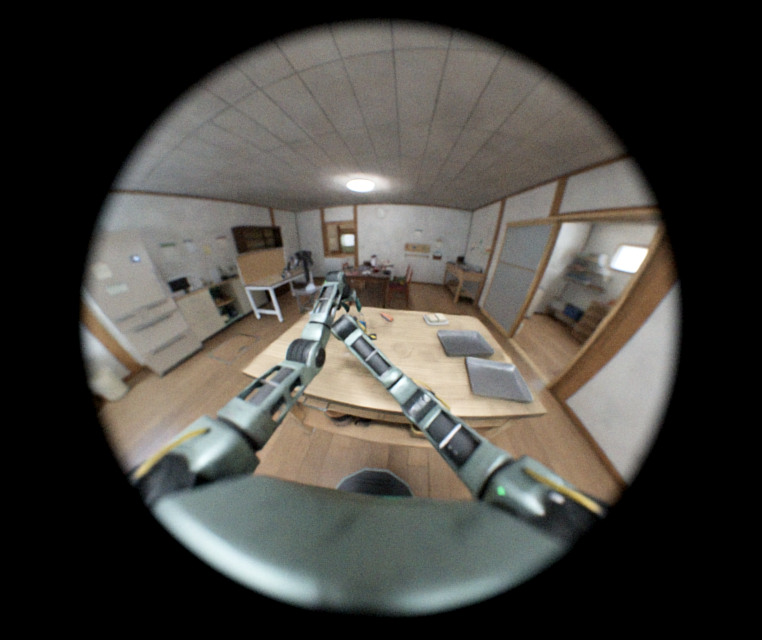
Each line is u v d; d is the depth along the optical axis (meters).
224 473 0.099
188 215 1.465
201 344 1.591
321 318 0.409
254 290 2.665
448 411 0.263
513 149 0.884
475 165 1.335
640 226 0.974
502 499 0.094
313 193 2.638
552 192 1.145
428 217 3.722
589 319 1.785
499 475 0.114
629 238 1.164
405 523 0.062
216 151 0.806
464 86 0.455
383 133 0.990
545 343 1.977
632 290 0.539
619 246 1.337
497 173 1.382
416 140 1.064
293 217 4.051
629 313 0.561
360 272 2.768
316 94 0.545
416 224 3.879
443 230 3.835
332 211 3.976
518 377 0.511
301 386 0.291
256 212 2.754
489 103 0.524
